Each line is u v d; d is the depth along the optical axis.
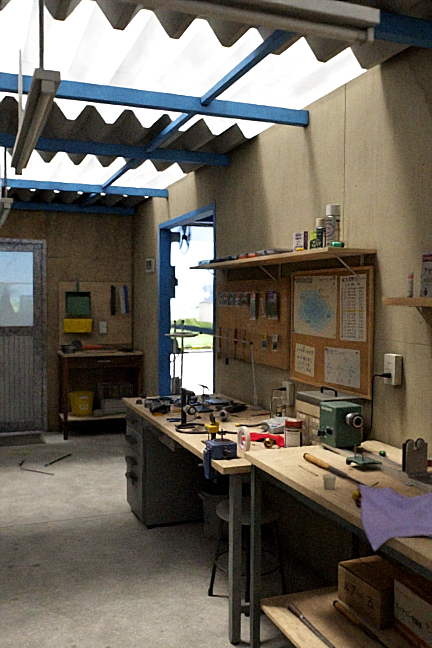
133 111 3.503
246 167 3.947
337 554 2.994
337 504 1.843
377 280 2.674
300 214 3.300
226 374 4.297
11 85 2.692
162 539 3.644
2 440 6.113
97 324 6.664
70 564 3.296
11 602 2.882
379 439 2.673
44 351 6.494
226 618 2.748
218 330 4.272
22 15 2.345
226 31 2.315
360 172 2.784
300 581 3.111
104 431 6.579
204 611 2.808
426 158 2.377
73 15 2.270
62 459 5.432
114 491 4.542
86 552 3.452
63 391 6.154
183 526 3.853
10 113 3.578
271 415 3.382
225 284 4.234
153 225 6.010
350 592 2.441
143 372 6.426
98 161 4.636
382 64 2.627
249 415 3.560
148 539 3.642
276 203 3.560
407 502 1.794
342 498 1.899
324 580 3.109
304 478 2.108
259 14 1.251
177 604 2.871
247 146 3.929
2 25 2.259
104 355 6.245
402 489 1.992
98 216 6.635
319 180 3.115
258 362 3.752
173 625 2.687
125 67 2.799
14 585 3.052
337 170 2.960
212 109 3.020
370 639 2.216
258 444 2.854
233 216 4.153
